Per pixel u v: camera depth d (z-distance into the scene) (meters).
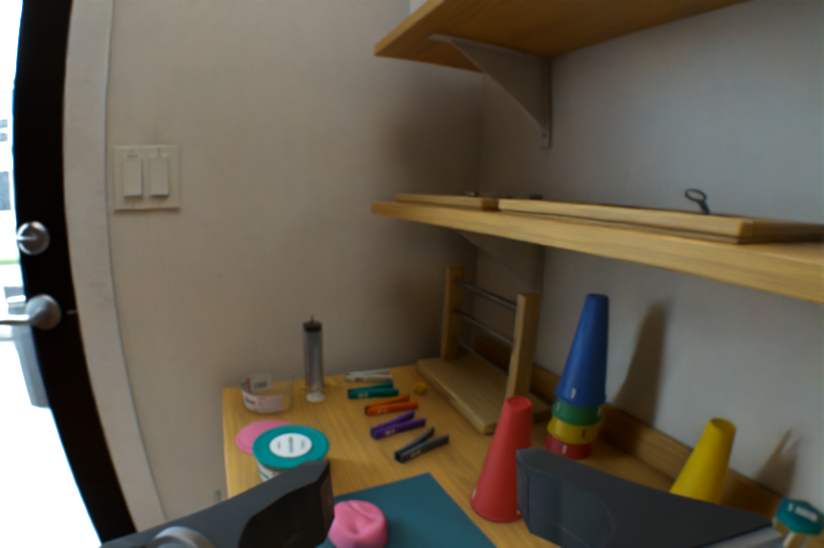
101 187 0.597
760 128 0.340
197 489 0.760
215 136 0.664
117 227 0.630
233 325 0.734
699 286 0.429
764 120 0.334
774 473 0.320
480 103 0.835
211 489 0.771
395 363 0.873
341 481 0.470
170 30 0.597
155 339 0.685
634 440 0.496
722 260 0.191
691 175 0.430
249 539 0.091
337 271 0.789
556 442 0.513
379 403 0.648
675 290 0.462
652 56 0.454
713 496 0.308
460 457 0.522
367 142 0.764
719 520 0.065
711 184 0.406
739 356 0.377
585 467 0.111
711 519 0.066
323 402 0.674
